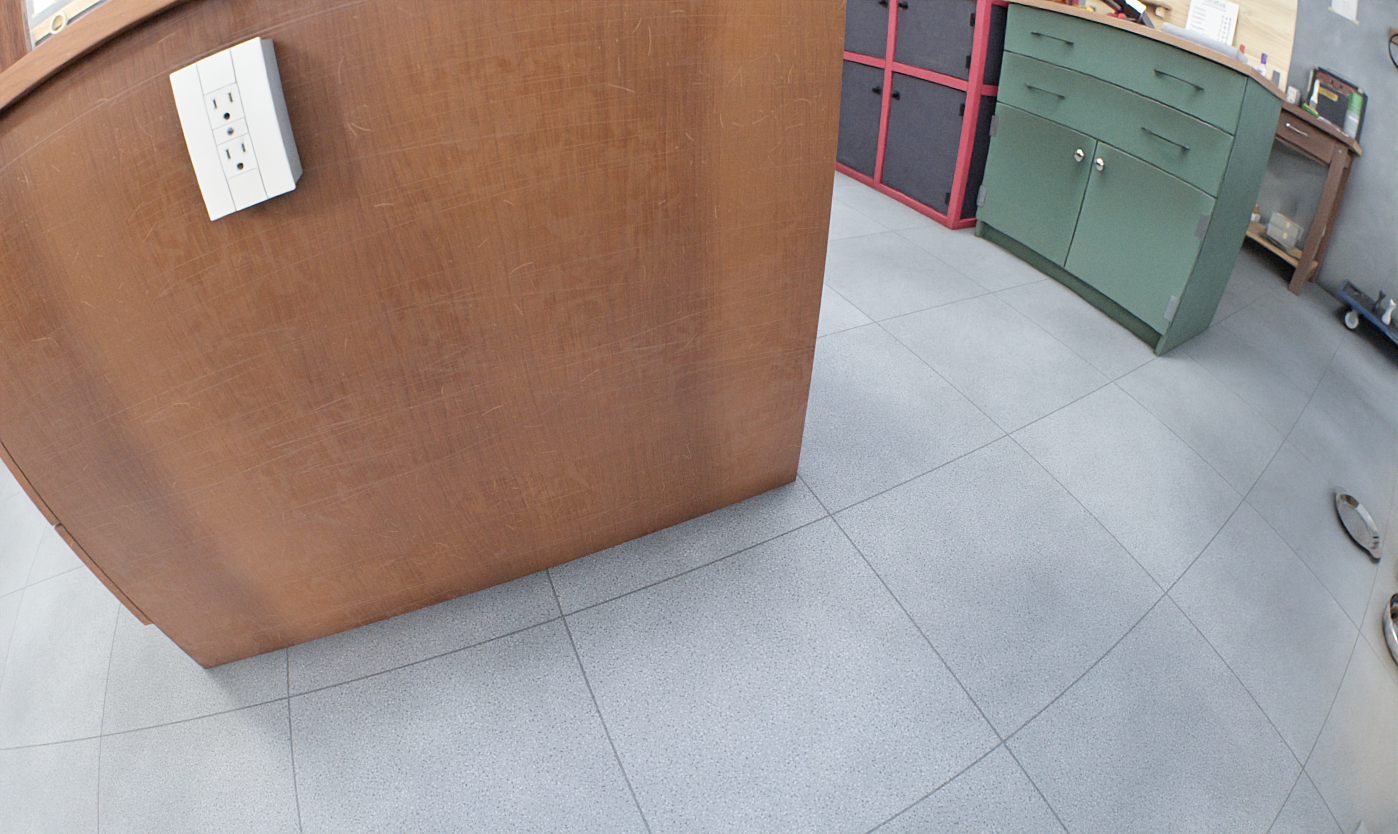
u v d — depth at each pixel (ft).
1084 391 3.372
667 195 1.680
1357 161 3.919
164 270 1.125
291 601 2.005
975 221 5.404
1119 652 1.999
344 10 0.987
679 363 2.111
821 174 1.841
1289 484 2.580
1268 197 5.945
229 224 1.162
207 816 1.483
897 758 1.821
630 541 2.632
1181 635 1.991
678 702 2.048
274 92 0.967
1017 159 4.370
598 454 2.223
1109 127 3.366
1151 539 2.431
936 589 2.361
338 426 1.673
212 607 1.834
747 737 1.933
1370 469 2.552
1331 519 2.289
